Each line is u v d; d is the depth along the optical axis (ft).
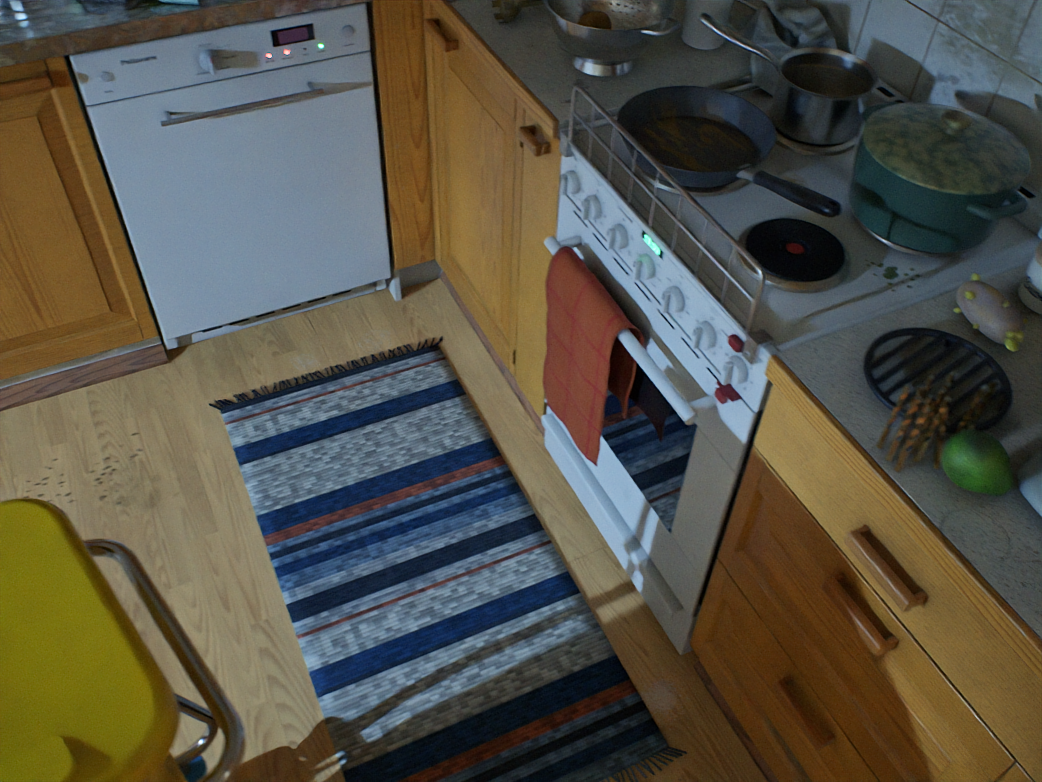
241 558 6.733
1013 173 4.362
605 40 5.303
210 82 6.430
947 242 4.509
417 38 6.885
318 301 8.461
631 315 5.240
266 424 7.562
